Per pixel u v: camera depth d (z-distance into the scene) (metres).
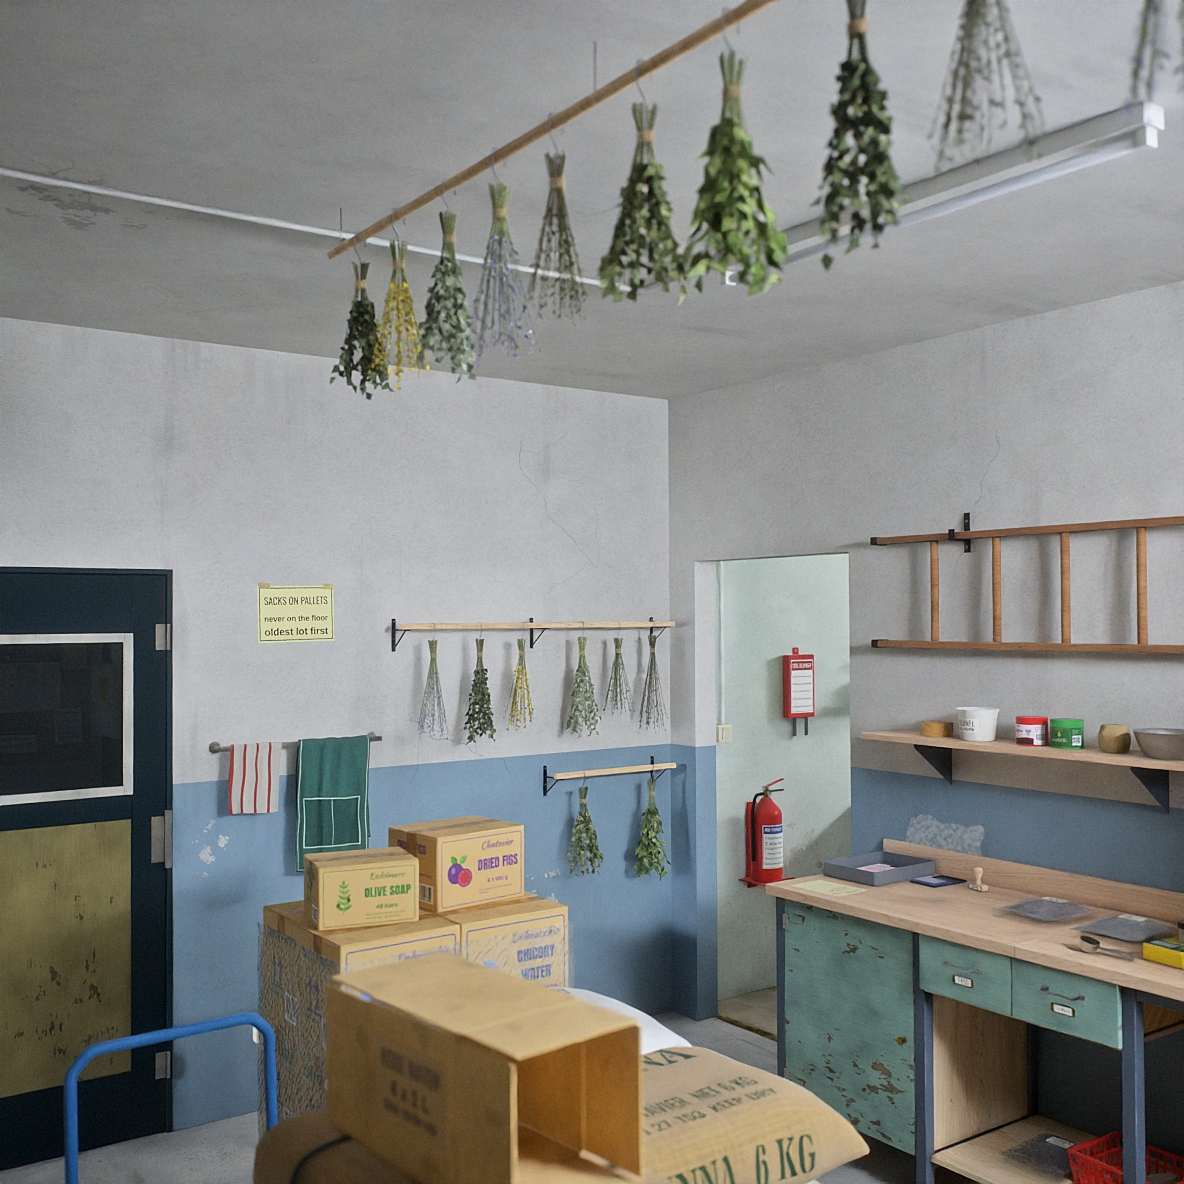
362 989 1.662
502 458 5.191
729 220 1.815
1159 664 3.768
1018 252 3.416
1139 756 3.661
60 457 4.183
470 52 2.188
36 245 3.304
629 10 2.040
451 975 1.727
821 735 6.250
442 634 5.013
